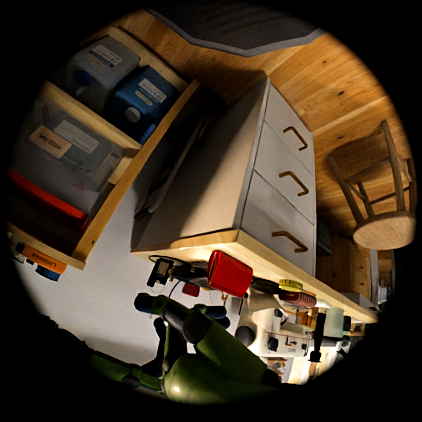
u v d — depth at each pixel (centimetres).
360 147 81.4
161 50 71.0
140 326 72.0
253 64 67.1
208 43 44.5
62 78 75.8
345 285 123.5
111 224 76.6
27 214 57.9
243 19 37.3
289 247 42.1
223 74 73.9
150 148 55.7
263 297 43.5
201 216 44.2
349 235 149.2
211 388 8.0
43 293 54.6
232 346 10.0
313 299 43.0
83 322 60.0
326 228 139.7
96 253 70.0
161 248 50.6
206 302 94.2
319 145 88.7
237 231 28.9
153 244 58.1
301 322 93.1
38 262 33.9
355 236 68.3
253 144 44.1
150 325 74.5
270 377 8.3
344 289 122.6
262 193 40.9
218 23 39.5
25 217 54.8
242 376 8.3
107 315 65.9
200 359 9.9
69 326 56.4
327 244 131.1
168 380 9.4
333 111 72.4
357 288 131.0
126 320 69.5
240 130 55.4
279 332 57.3
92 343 59.2
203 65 72.7
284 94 73.5
